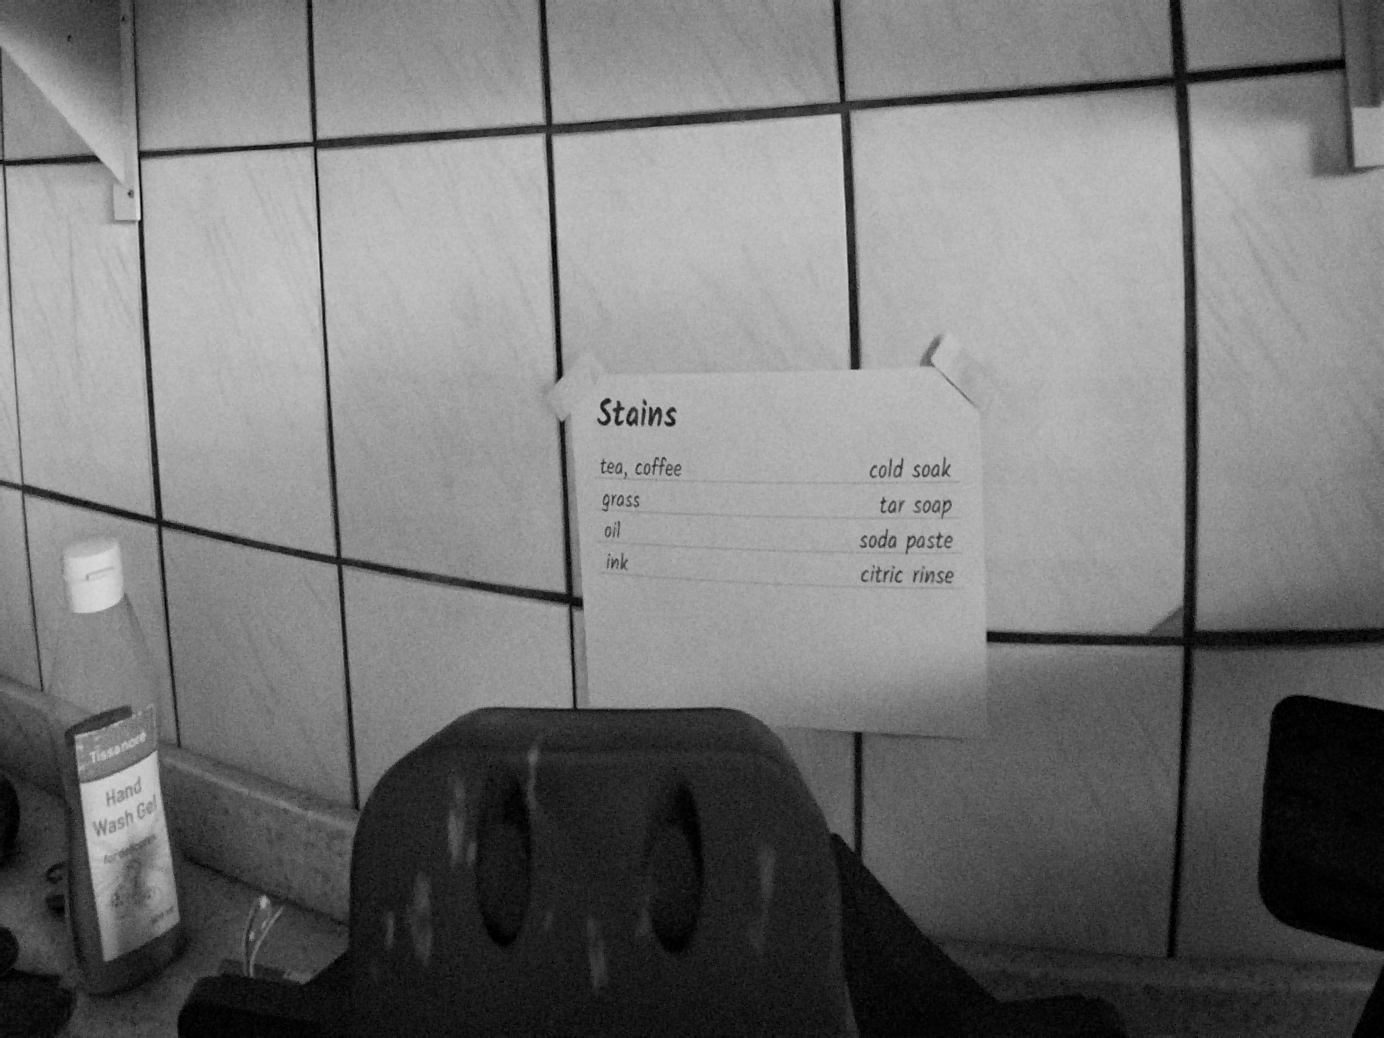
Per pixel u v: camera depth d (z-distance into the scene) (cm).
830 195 43.6
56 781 63.3
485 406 50.9
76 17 58.2
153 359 61.1
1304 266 35.0
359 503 54.2
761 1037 7.0
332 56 55.1
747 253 45.2
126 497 62.2
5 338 67.8
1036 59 39.8
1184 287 37.2
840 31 43.6
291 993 13.8
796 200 44.3
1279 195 35.5
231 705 58.4
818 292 43.8
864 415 42.6
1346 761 20.3
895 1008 14.7
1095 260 38.7
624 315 47.7
